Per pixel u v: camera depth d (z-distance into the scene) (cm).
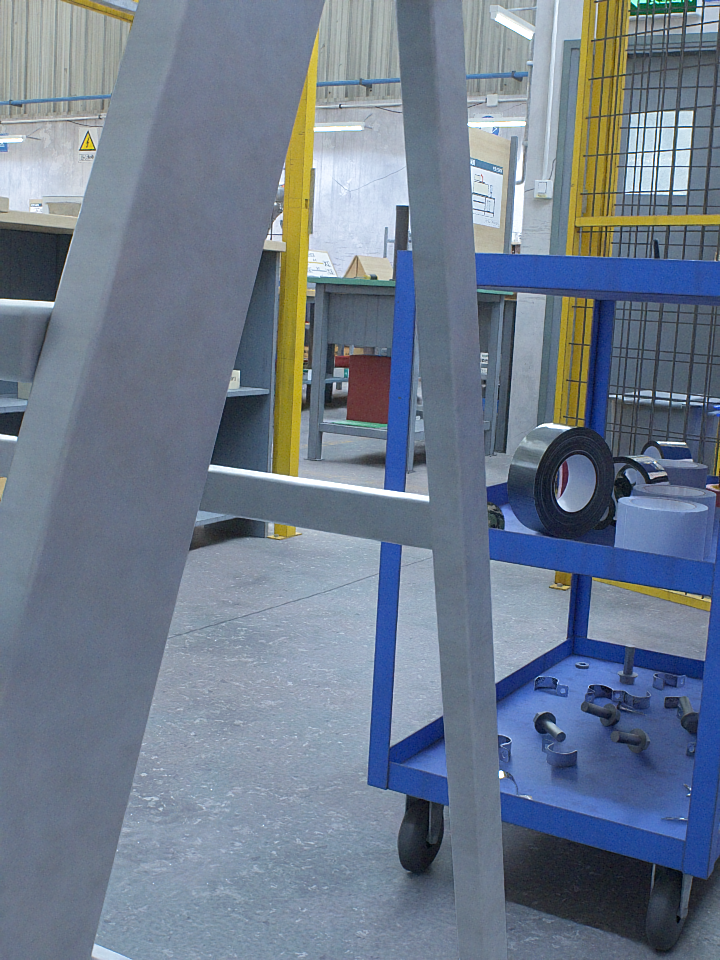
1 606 32.1
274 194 39.3
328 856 162.1
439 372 53.0
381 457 581.8
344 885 154.2
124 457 34.5
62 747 33.7
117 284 33.4
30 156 1391.2
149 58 34.4
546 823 143.1
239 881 153.7
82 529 33.4
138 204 33.7
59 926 34.5
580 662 211.6
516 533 141.2
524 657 260.5
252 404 369.9
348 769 192.9
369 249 1174.1
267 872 156.6
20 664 31.9
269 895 150.5
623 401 302.6
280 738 204.9
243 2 36.6
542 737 175.1
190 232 35.8
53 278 313.9
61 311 33.7
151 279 34.6
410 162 50.0
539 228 597.7
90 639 34.2
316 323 549.2
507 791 154.7
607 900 153.6
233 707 219.0
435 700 229.1
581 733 177.6
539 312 602.4
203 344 37.1
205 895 149.5
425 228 50.8
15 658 31.7
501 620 290.5
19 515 32.6
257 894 150.6
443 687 59.6
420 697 230.4
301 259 362.7
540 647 268.9
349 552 359.3
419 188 50.2
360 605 297.6
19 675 31.9
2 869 32.2
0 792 31.8
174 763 191.3
